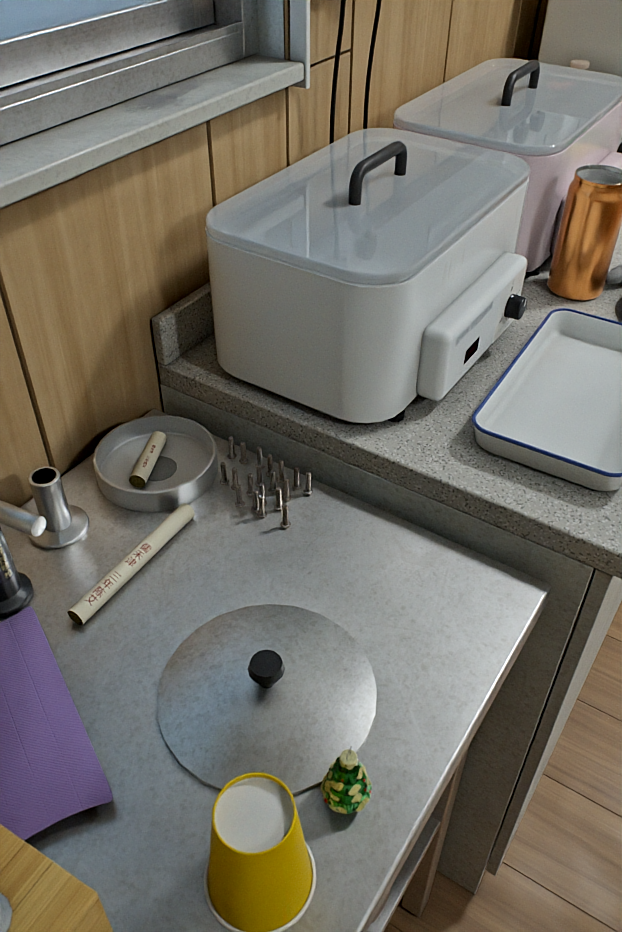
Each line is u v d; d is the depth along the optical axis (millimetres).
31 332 751
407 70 1176
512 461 796
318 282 740
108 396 879
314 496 827
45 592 727
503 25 1408
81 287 784
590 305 1035
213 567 752
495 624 704
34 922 437
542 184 996
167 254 874
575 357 936
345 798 555
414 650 682
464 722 631
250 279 786
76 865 545
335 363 786
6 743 585
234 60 907
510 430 829
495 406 849
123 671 663
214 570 749
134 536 781
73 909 443
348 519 802
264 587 734
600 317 950
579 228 982
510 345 960
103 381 863
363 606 718
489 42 1385
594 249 991
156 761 603
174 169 834
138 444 883
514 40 1479
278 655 626
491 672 666
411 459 797
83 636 690
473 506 769
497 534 773
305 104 989
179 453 872
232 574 745
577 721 1466
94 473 851
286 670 646
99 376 854
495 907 1223
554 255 1037
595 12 1362
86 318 806
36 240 716
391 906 917
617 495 760
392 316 742
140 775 595
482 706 642
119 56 809
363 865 547
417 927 1200
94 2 775
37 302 744
